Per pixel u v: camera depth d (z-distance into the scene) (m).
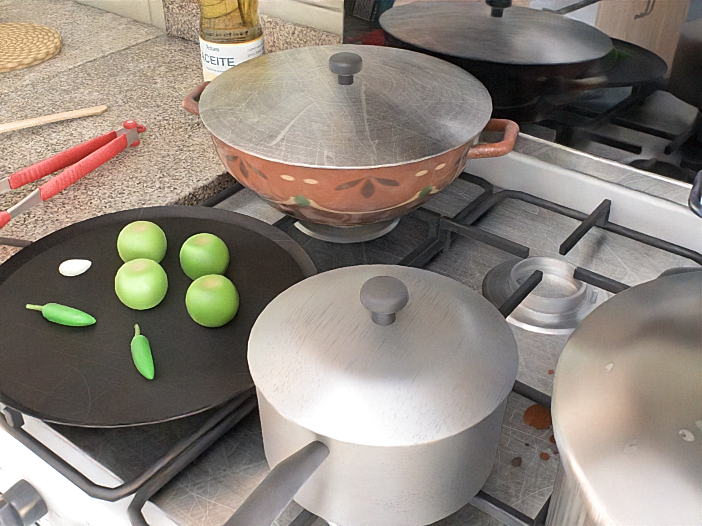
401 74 0.838
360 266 0.590
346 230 0.867
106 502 0.586
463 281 0.800
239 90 0.821
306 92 0.798
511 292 0.785
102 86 1.126
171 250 0.762
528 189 0.920
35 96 1.098
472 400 0.476
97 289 0.712
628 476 0.331
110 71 1.170
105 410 0.593
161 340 0.657
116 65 1.188
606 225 0.857
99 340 0.657
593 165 0.859
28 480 0.657
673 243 0.828
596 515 0.330
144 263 0.680
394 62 0.874
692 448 0.333
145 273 0.670
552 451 0.622
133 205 0.867
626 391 0.363
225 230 0.790
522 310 0.756
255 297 0.703
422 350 0.492
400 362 0.483
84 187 0.898
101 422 0.583
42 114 1.051
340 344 0.496
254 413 0.653
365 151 0.720
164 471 0.584
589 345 0.399
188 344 0.653
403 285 0.502
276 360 0.500
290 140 0.734
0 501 0.640
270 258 0.752
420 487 0.486
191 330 0.667
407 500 0.491
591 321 0.419
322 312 0.522
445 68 0.878
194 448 0.602
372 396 0.468
